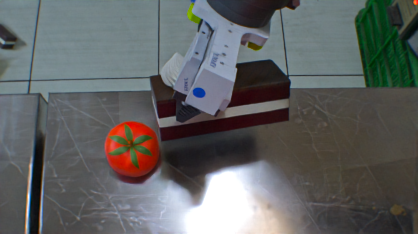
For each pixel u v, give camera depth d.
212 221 0.488
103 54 1.439
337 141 0.524
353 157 0.519
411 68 1.153
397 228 0.493
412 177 0.513
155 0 1.513
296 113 0.534
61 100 0.528
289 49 1.471
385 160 0.519
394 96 0.547
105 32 1.466
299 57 1.463
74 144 0.511
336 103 0.540
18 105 0.524
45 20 1.473
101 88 1.400
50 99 0.528
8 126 0.515
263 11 0.330
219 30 0.321
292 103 0.538
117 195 0.494
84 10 1.491
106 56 1.437
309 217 0.494
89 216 0.485
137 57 1.440
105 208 0.488
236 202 0.496
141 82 1.411
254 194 0.500
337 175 0.511
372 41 1.383
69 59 1.429
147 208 0.490
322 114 0.535
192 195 0.497
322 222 0.492
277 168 0.511
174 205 0.493
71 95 0.530
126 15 1.490
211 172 0.506
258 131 0.525
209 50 0.311
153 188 0.498
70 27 1.468
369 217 0.496
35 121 0.518
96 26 1.472
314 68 1.452
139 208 0.490
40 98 0.532
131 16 1.489
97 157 0.507
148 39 1.463
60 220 0.482
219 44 0.309
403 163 0.518
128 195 0.494
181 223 0.486
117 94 0.533
